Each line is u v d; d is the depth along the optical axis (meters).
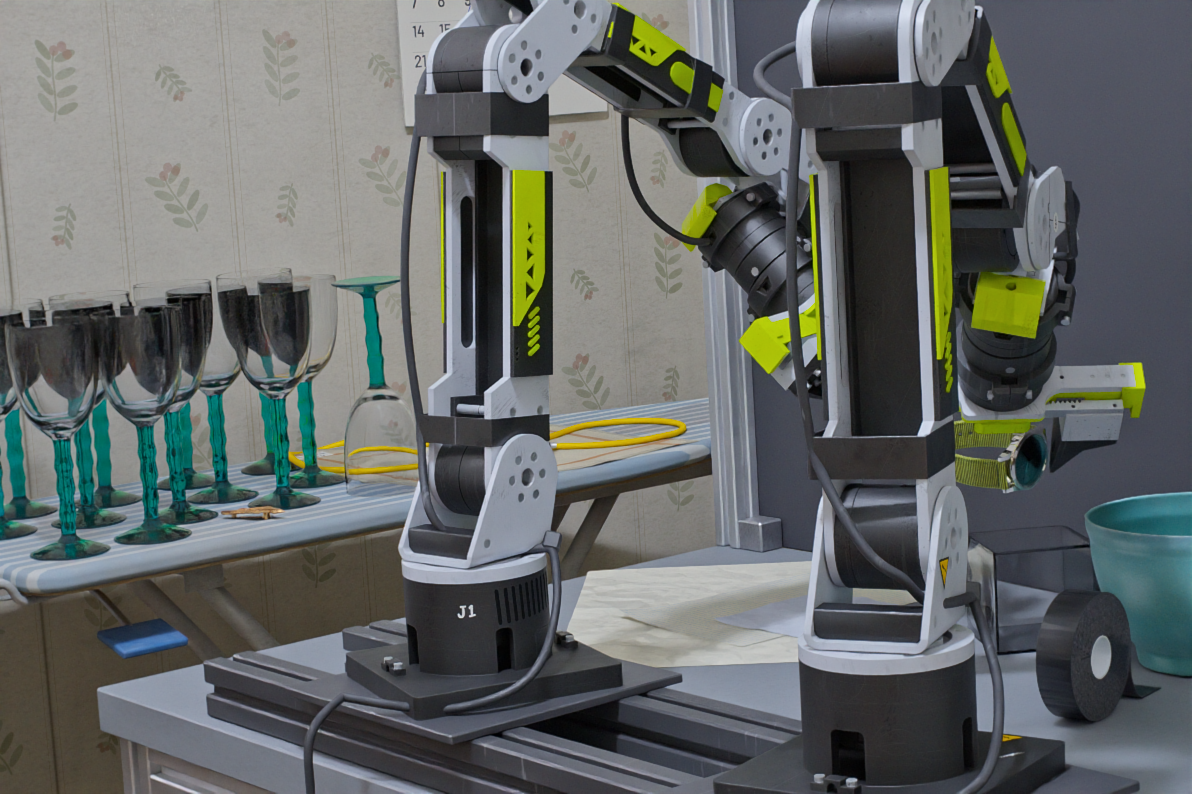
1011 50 1.928
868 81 1.271
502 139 1.559
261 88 2.629
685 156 1.766
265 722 1.679
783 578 2.078
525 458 1.582
